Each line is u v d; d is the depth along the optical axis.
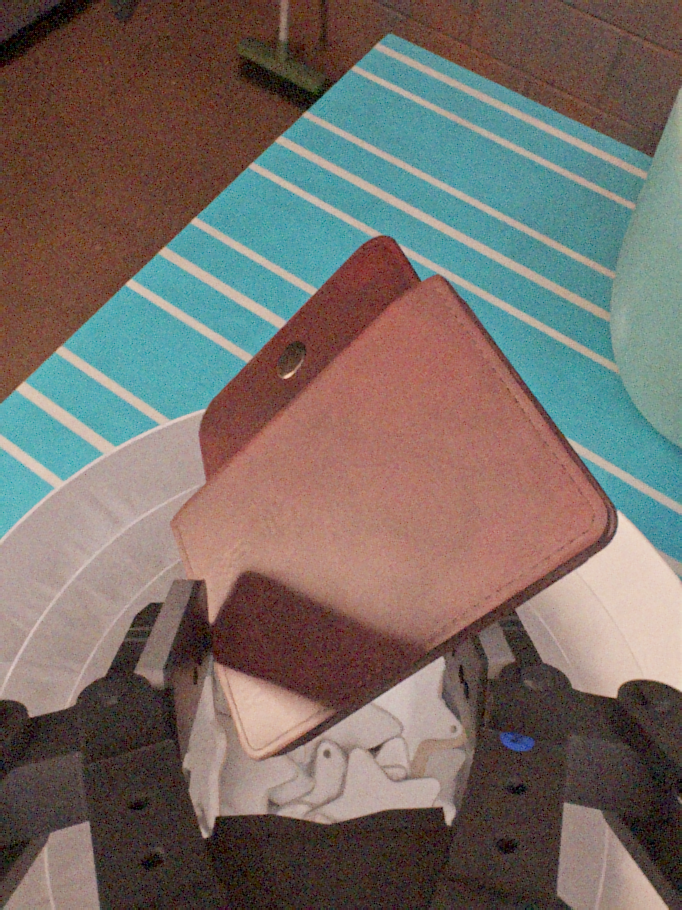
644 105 1.628
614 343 0.527
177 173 1.862
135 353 0.589
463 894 0.068
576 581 0.278
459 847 0.076
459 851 0.075
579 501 0.111
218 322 0.604
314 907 0.075
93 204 1.812
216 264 0.630
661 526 0.533
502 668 0.120
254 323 0.604
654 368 0.465
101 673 0.316
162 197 1.826
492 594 0.117
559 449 0.115
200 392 0.574
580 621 0.288
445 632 0.121
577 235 0.652
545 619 0.312
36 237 1.763
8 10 1.855
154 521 0.289
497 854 0.075
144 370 0.582
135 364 0.584
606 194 0.674
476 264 0.635
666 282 0.414
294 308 0.611
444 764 0.434
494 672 0.120
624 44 1.552
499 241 0.647
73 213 1.798
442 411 0.131
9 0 1.872
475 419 0.126
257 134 1.928
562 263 0.638
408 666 0.126
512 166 0.687
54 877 0.272
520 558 0.115
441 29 1.805
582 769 0.108
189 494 0.289
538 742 0.092
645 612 0.249
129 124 1.935
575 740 0.107
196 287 0.619
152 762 0.088
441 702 0.415
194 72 2.028
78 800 0.106
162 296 0.614
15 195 1.819
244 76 2.025
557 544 0.112
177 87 2.000
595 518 0.109
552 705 0.106
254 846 0.083
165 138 1.915
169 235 1.773
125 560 0.293
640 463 0.555
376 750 0.413
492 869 0.073
